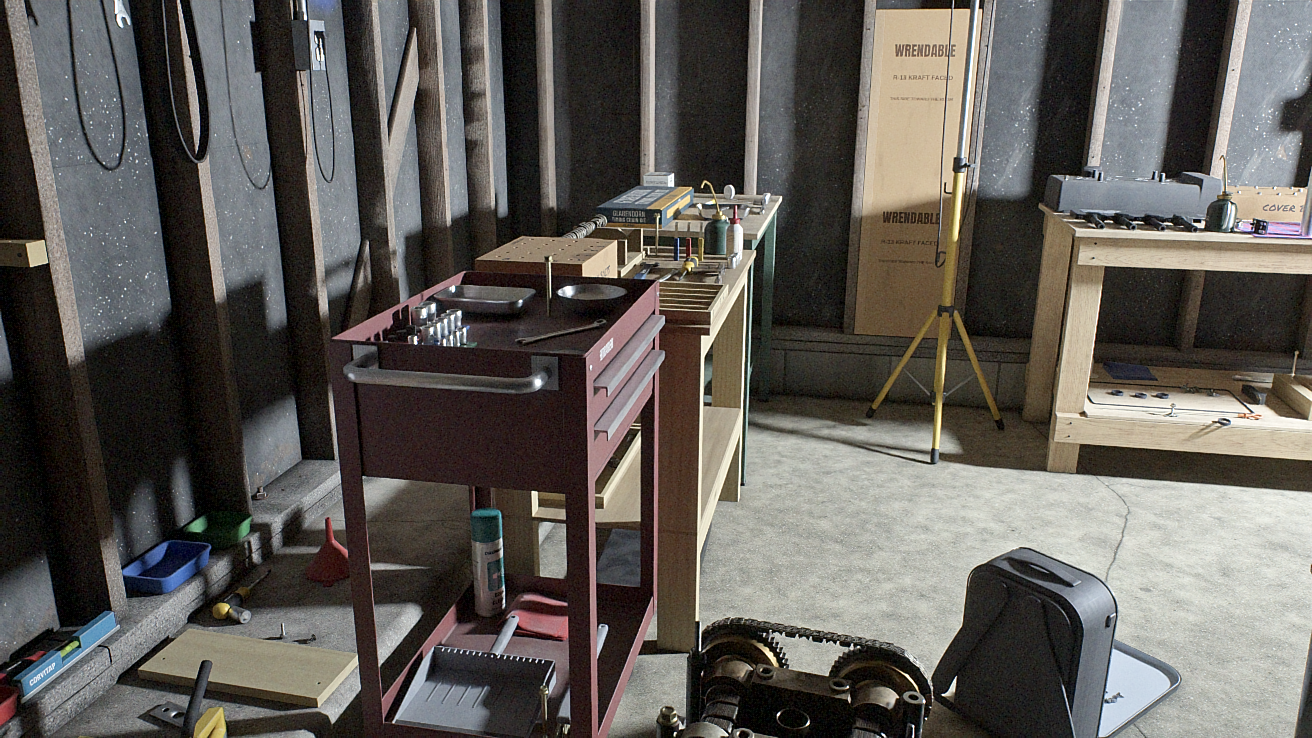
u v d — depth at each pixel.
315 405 2.540
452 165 3.424
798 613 2.371
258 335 2.355
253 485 2.373
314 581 2.125
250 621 1.970
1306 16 3.311
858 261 3.752
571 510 1.486
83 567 1.790
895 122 3.580
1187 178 3.313
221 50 2.153
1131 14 3.412
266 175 2.344
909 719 0.858
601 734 1.673
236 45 2.203
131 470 1.957
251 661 1.805
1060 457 3.196
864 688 0.883
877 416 3.723
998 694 1.877
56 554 1.784
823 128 3.718
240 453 2.164
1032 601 1.771
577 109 3.881
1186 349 3.608
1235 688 2.093
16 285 1.644
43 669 1.625
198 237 2.010
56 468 1.737
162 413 2.038
